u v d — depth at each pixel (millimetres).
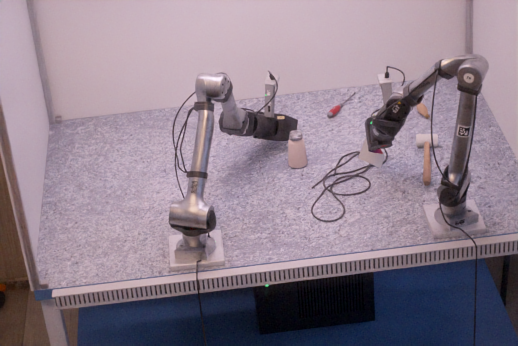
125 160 3727
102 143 3825
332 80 3995
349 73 3987
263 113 3646
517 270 4432
